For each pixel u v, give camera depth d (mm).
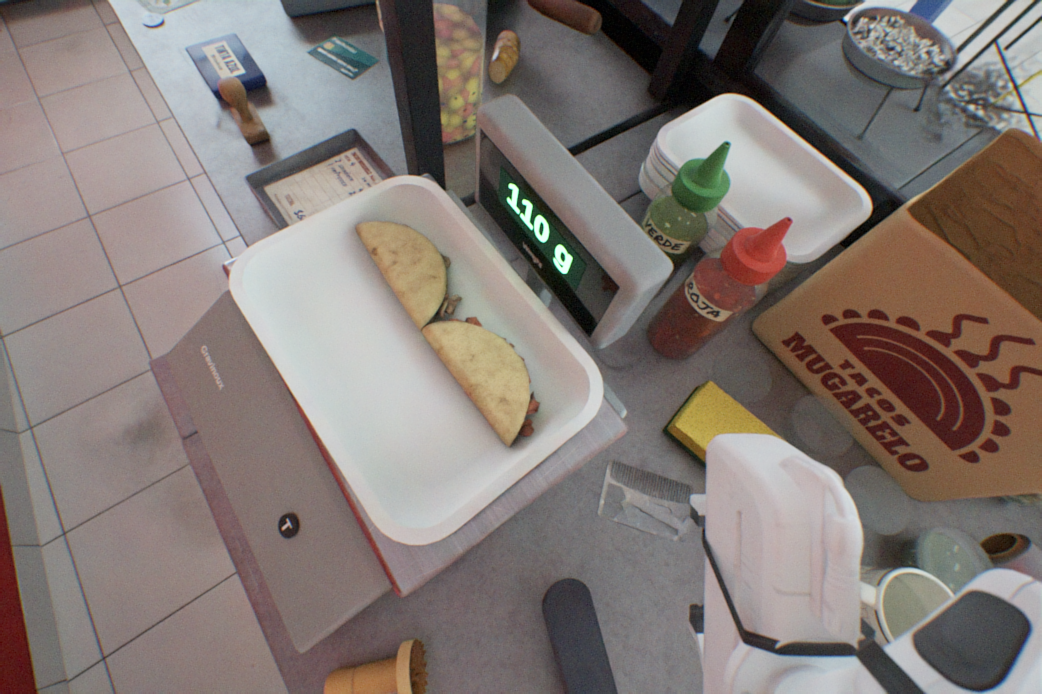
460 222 374
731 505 220
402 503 295
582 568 394
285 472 339
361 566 308
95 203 1614
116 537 1200
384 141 576
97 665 1089
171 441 1309
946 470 399
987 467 368
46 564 1162
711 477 242
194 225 1611
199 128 559
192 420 417
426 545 297
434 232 391
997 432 349
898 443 425
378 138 578
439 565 293
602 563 397
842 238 465
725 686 197
